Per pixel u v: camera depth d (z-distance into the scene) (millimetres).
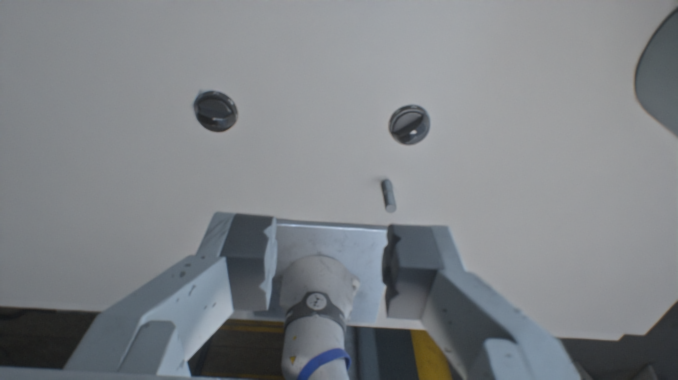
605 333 949
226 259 78
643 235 750
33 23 536
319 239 748
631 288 843
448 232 88
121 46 552
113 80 583
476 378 64
